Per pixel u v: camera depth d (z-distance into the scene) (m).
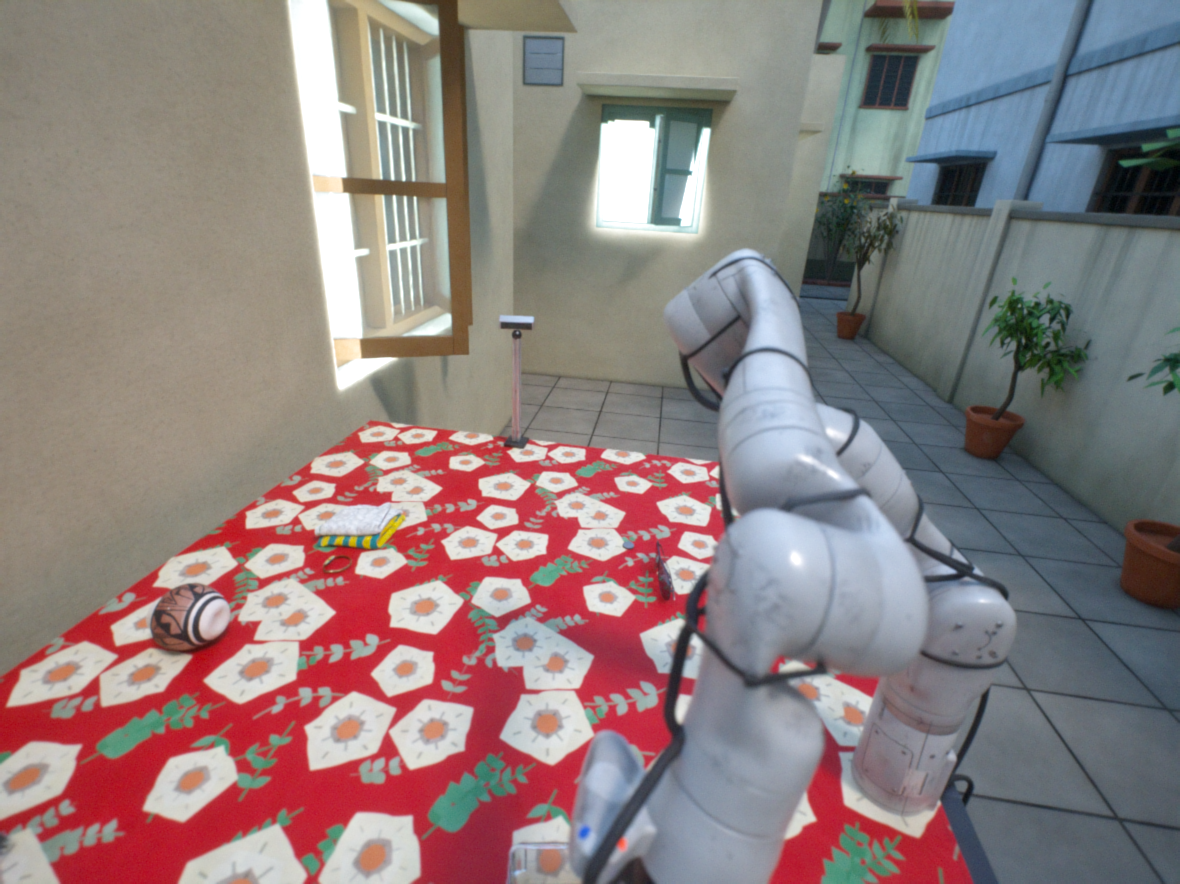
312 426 1.682
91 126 0.968
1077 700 1.956
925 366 5.407
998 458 3.837
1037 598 2.462
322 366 1.701
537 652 0.911
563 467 1.515
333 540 1.136
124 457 1.092
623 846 0.289
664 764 0.293
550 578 1.084
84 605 1.044
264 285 1.421
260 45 1.326
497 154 3.107
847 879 0.631
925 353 5.435
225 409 1.335
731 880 0.281
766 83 3.921
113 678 0.822
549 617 0.986
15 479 0.909
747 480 0.333
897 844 0.668
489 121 2.926
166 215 1.128
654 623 0.987
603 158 4.261
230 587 1.012
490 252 3.163
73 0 0.920
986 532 2.944
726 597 0.272
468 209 2.249
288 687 0.824
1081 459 3.332
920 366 5.510
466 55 2.539
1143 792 1.655
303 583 1.033
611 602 1.031
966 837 0.683
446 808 0.678
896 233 6.451
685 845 0.287
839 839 0.670
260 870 0.607
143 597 0.977
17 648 0.938
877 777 0.699
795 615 0.252
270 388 1.483
